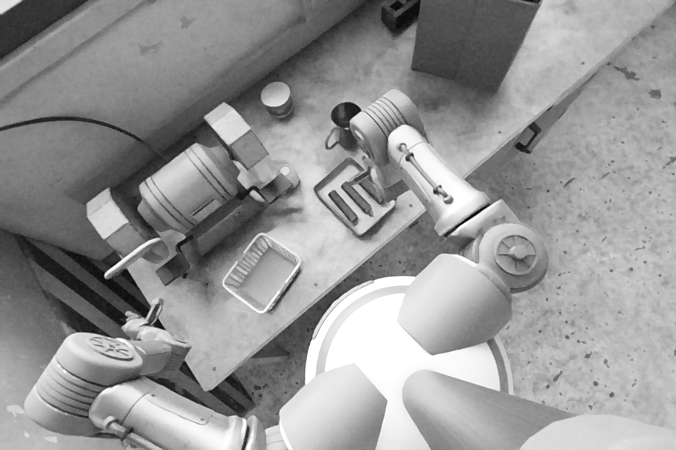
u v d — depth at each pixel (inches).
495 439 4.28
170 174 31.79
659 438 2.64
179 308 37.67
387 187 27.17
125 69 35.73
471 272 15.30
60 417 13.37
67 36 29.42
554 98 39.75
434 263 16.85
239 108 44.28
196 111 42.40
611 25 41.62
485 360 14.99
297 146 41.75
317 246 37.90
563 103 53.83
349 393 14.47
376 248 37.27
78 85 34.01
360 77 43.55
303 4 40.62
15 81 29.40
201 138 43.63
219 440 14.22
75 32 29.57
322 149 41.25
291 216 39.25
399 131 18.50
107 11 29.92
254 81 44.74
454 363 14.51
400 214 37.88
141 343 20.44
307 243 38.13
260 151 31.84
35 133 34.72
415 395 10.56
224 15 38.21
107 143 40.51
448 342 14.65
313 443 14.03
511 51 35.20
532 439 3.42
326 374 15.63
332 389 14.84
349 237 37.79
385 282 17.67
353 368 14.99
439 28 36.26
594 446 2.75
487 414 5.09
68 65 32.23
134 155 41.35
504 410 4.88
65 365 13.68
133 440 13.63
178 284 38.46
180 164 32.02
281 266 37.59
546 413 4.23
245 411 60.84
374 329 15.49
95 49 32.68
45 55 29.41
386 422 14.19
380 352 14.90
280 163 41.35
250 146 31.42
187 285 38.31
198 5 35.69
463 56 38.15
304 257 37.72
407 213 37.82
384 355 14.80
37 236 43.73
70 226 45.85
